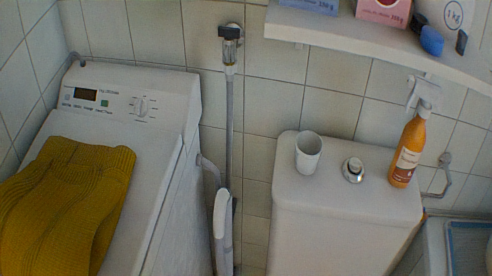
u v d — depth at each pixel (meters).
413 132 0.580
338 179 0.688
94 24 0.745
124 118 0.715
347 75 0.681
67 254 0.404
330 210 0.651
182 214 0.729
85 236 0.431
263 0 0.629
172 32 0.718
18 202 0.445
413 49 0.401
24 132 0.657
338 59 0.665
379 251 0.713
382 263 0.743
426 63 0.394
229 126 0.767
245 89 0.767
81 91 0.740
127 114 0.715
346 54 0.653
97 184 0.550
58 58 0.771
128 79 0.741
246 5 0.644
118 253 0.500
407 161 0.615
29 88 0.661
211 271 1.197
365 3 0.428
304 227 0.710
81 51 0.805
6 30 0.536
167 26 0.711
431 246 0.797
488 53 0.523
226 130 0.780
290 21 0.429
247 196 0.997
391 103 0.692
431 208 0.858
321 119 0.767
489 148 0.665
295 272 0.844
